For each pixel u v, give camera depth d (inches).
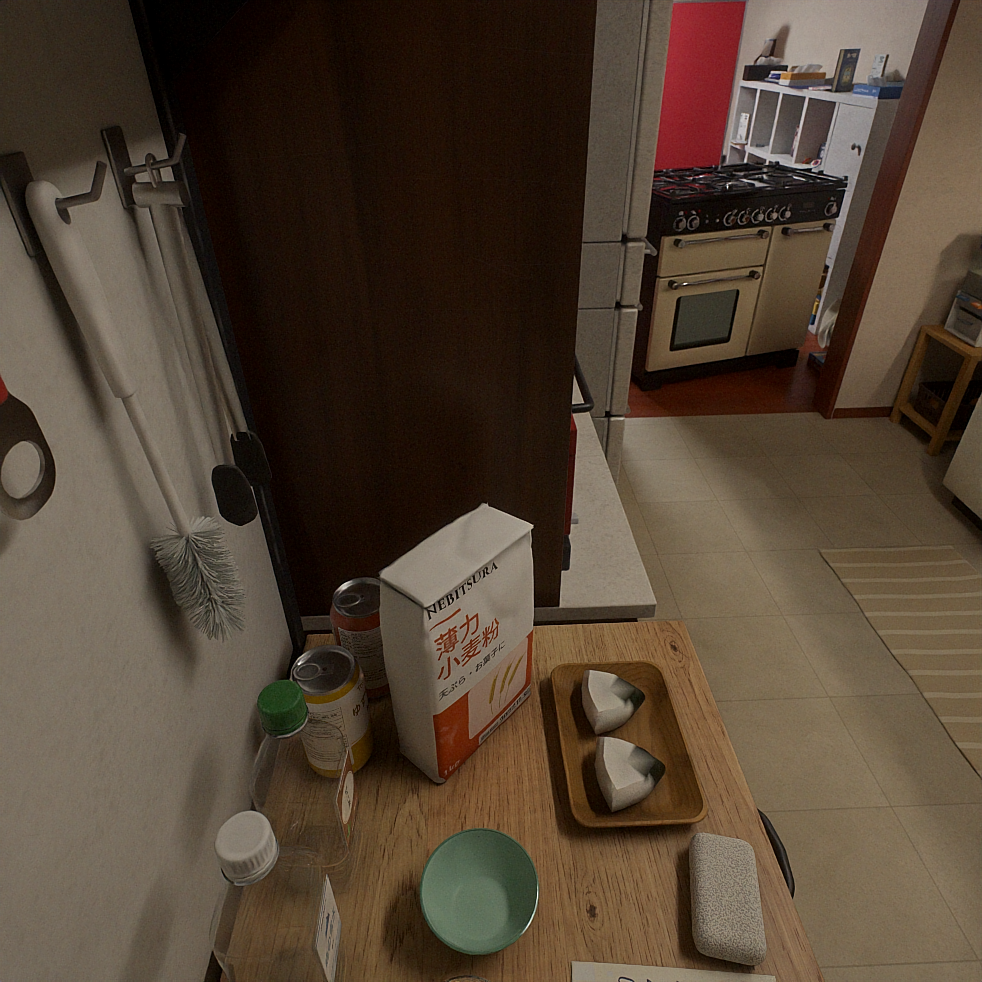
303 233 22.21
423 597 19.94
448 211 22.01
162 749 17.31
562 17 19.23
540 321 24.20
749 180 123.25
